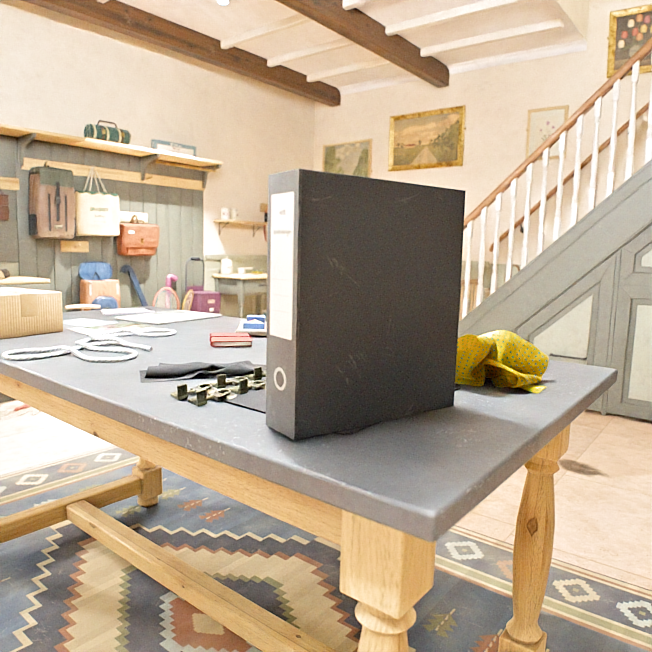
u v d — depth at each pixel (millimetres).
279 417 674
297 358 638
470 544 1880
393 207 695
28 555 1727
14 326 1339
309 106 6044
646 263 3266
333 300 657
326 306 652
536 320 3720
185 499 2178
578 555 1819
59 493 2186
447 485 539
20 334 1355
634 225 3284
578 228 3493
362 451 628
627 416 3476
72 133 4008
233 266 5415
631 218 3291
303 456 609
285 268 642
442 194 744
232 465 643
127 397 830
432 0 3714
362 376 699
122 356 1146
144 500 2092
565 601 1559
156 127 4565
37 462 2509
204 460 839
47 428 2992
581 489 2355
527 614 1161
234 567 1711
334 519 682
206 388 852
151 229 4454
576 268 3524
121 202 4370
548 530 1125
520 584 1158
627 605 1535
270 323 679
